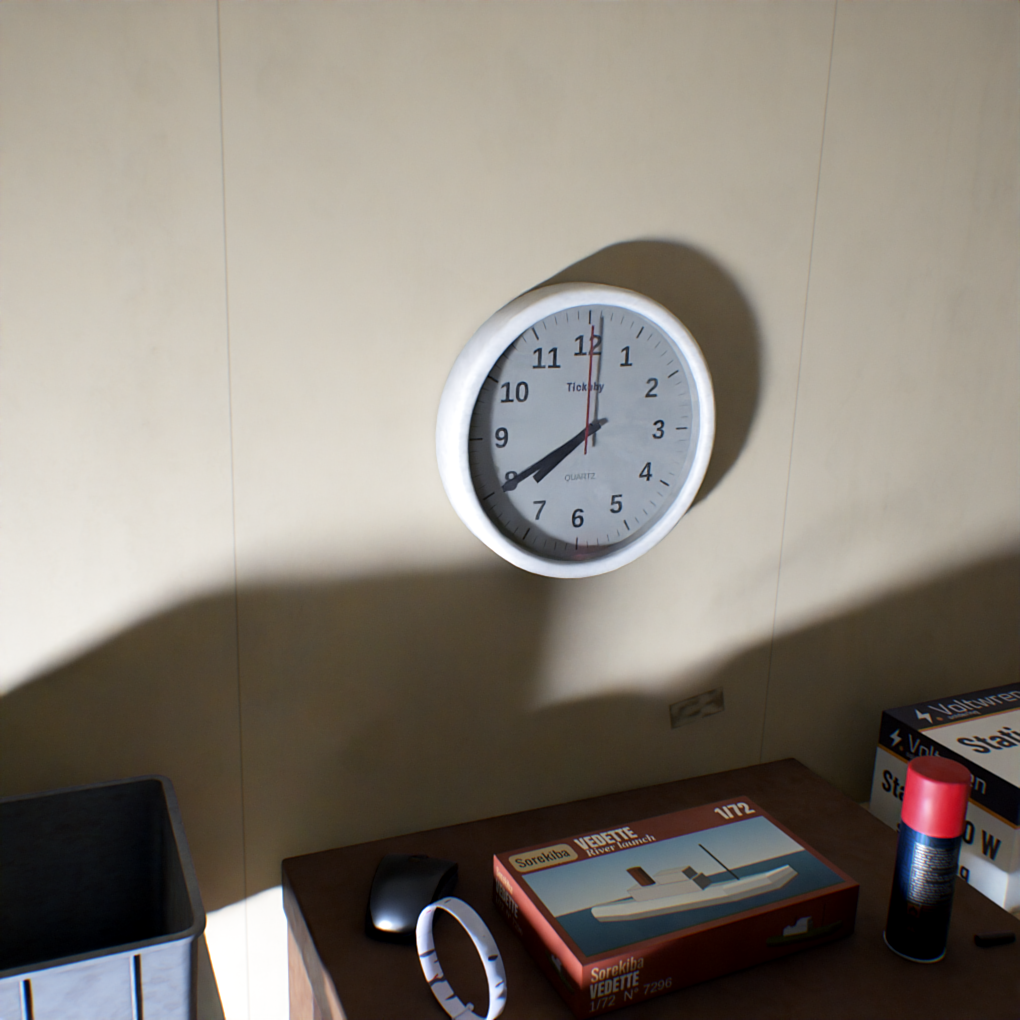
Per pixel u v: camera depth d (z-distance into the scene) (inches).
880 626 44.82
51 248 29.26
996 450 44.98
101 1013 25.27
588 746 40.41
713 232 37.19
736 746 43.30
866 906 33.87
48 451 30.48
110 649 32.52
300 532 33.97
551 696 39.21
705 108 35.93
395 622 36.03
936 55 39.03
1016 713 43.36
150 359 30.96
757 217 37.73
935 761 31.10
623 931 29.50
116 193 29.56
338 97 31.24
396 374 33.95
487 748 38.67
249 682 34.51
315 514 34.02
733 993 29.82
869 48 37.85
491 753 38.79
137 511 31.84
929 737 41.10
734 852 33.41
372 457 34.30
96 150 29.11
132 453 31.39
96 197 29.39
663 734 41.68
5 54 27.76
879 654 45.18
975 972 30.99
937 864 30.54
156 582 32.57
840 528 42.67
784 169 37.69
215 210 30.67
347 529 34.56
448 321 34.20
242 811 35.51
